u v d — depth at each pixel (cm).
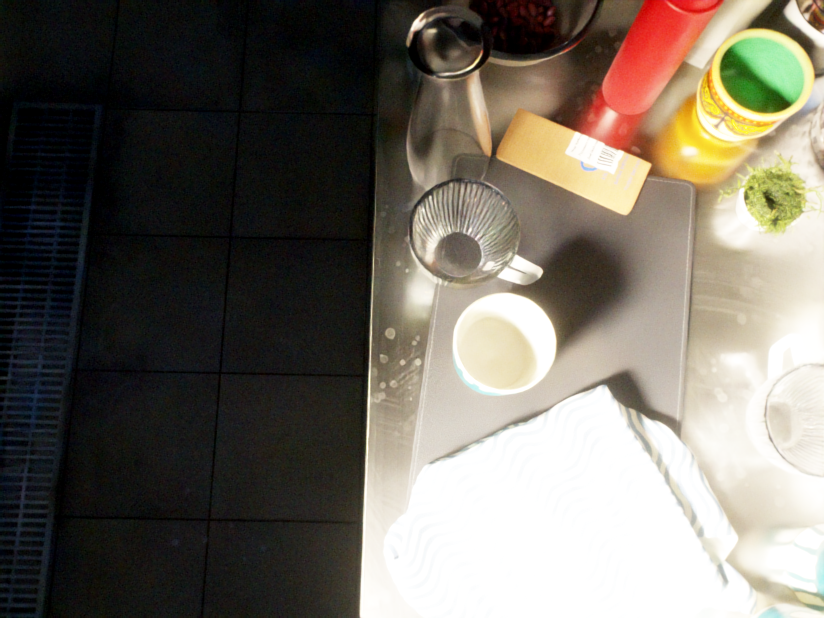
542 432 61.0
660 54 59.4
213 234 152.6
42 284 156.1
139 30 162.1
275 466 143.0
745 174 68.7
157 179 154.9
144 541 139.8
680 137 69.4
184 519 140.9
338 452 143.6
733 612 60.6
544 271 66.0
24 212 159.4
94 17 162.6
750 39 64.6
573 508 59.9
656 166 68.7
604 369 64.3
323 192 154.7
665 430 61.8
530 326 58.6
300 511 141.3
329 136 157.4
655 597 59.9
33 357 152.9
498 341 63.3
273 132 157.4
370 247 152.4
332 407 145.4
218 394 145.9
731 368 64.9
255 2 163.8
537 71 70.6
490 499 59.8
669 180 68.0
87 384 145.8
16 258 157.2
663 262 66.3
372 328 65.3
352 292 150.3
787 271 66.8
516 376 62.1
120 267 150.9
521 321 59.6
